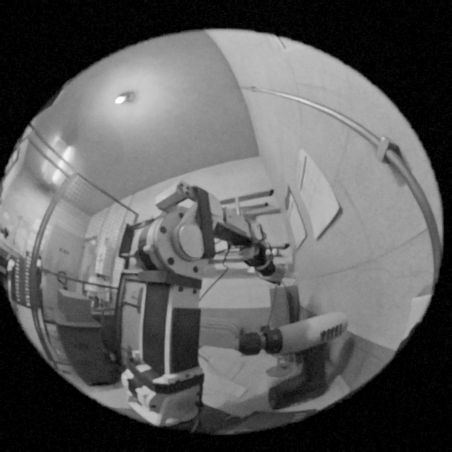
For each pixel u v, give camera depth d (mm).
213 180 1503
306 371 95
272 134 585
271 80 202
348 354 97
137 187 1907
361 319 121
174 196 182
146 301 138
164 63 286
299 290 697
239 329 718
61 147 650
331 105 97
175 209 233
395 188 62
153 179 1792
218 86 645
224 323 732
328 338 113
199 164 1610
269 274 415
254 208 1177
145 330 115
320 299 369
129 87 453
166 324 103
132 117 830
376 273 117
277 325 619
